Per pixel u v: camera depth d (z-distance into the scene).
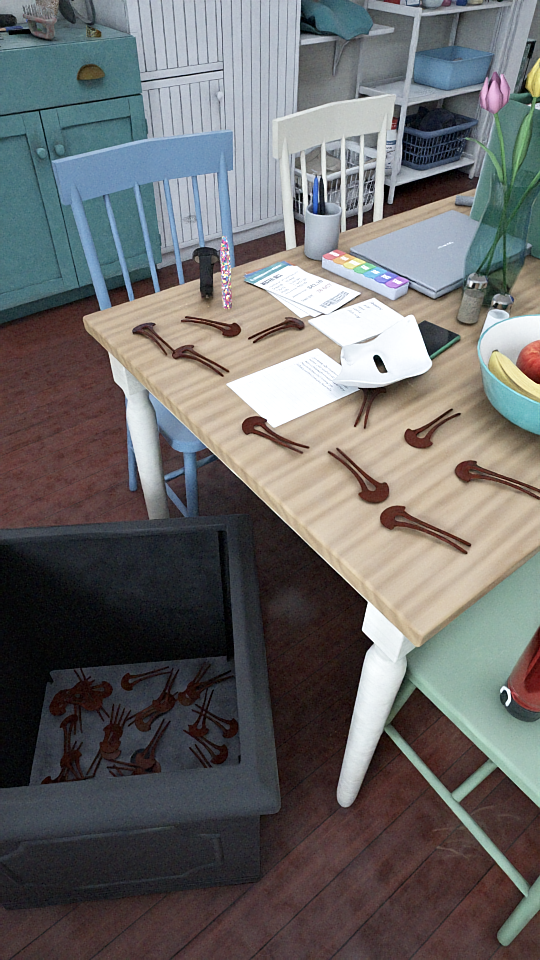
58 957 1.024
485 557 0.693
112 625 1.251
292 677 1.389
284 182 1.512
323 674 1.395
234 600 0.933
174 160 1.326
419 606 0.644
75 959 1.023
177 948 1.035
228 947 1.037
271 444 0.825
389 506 0.747
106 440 1.961
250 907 1.078
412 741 1.290
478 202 1.303
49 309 2.545
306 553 1.645
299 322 1.046
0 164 2.070
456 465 0.802
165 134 2.461
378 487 0.760
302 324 1.041
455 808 1.026
